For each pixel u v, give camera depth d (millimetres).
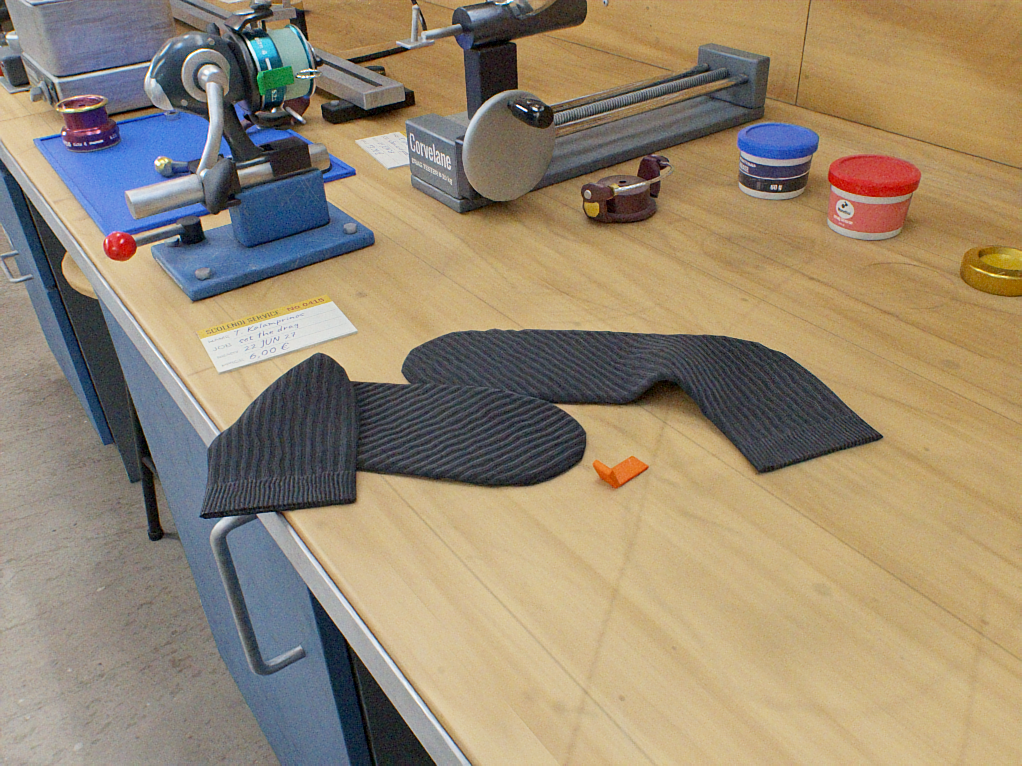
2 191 1605
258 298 619
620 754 321
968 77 765
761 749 321
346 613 394
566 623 372
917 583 382
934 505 422
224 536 633
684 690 343
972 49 754
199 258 648
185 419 808
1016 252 601
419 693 353
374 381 528
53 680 1456
